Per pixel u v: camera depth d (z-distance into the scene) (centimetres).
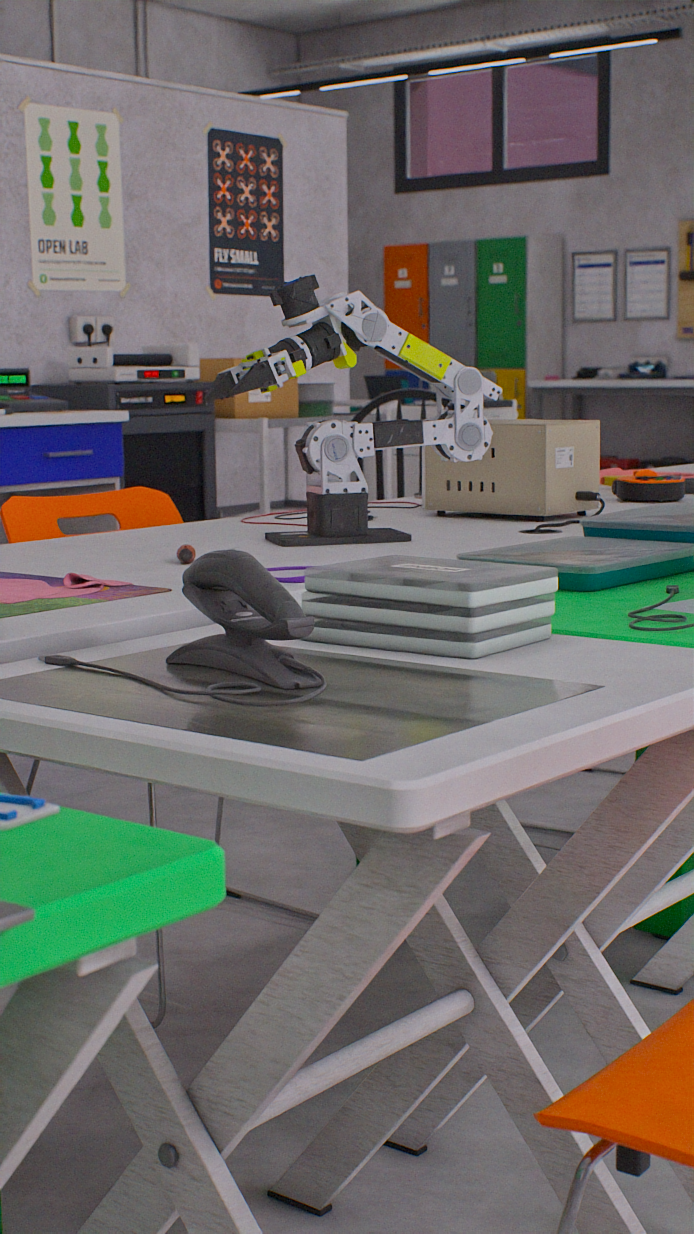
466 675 162.0
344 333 265.1
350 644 179.9
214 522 301.1
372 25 1235.4
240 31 1230.5
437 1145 226.7
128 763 138.7
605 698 150.6
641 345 1130.8
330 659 171.8
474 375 268.0
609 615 199.2
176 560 243.6
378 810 122.6
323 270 669.0
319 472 262.9
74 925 96.2
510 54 980.5
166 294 602.9
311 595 212.2
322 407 605.3
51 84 554.1
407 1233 203.9
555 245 1149.8
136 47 1152.7
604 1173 179.5
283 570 230.1
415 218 1232.7
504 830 205.2
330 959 139.6
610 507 320.6
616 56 1116.0
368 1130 201.4
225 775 131.9
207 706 149.0
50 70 553.3
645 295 1123.8
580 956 200.6
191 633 190.1
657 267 1115.8
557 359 1163.8
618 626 190.9
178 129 600.7
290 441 641.2
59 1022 105.9
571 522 288.3
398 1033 175.8
